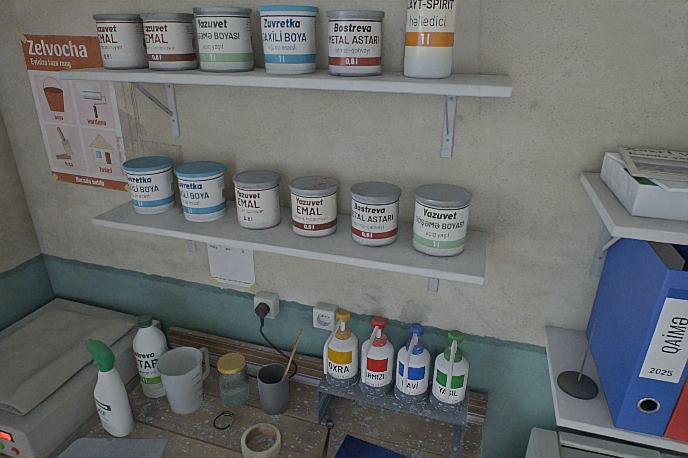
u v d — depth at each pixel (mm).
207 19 856
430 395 1086
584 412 812
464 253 917
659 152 807
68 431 1135
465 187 995
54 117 1276
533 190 953
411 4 761
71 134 1281
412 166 1013
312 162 1085
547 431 1091
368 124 1007
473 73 902
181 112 1142
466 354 1160
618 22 796
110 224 1064
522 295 1051
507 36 858
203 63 899
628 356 759
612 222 659
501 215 994
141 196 1079
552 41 839
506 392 1167
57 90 1236
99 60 1157
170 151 1199
